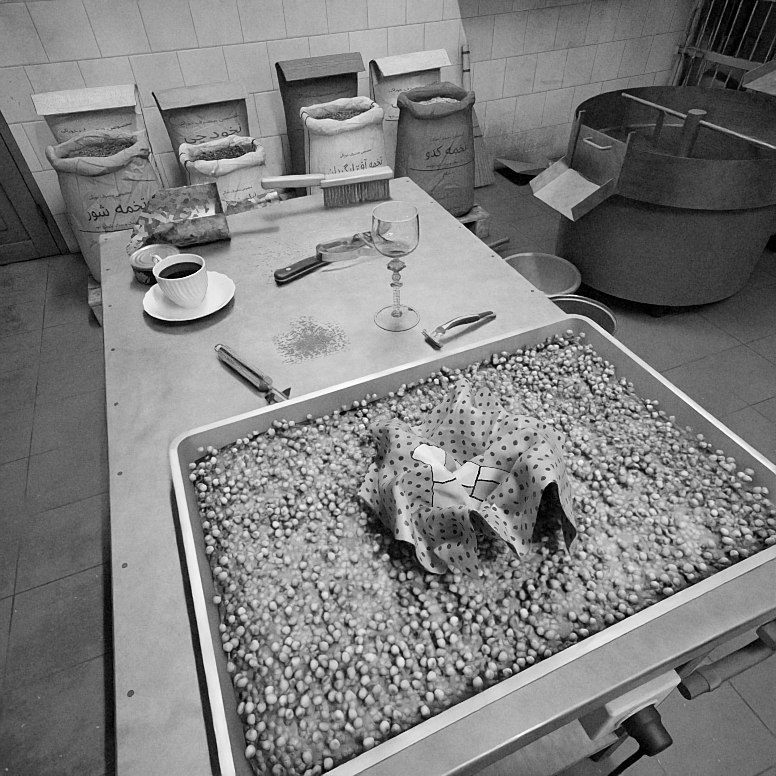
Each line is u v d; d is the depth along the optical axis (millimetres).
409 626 483
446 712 408
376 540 538
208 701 460
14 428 1821
